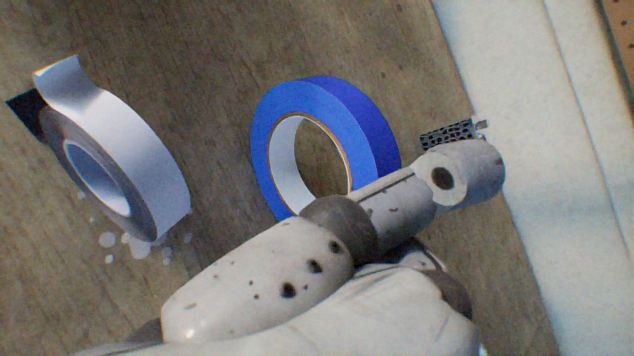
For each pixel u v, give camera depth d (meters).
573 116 0.518
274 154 0.291
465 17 0.562
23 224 0.209
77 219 0.226
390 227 0.080
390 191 0.084
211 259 0.274
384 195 0.083
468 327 0.067
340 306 0.061
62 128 0.181
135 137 0.174
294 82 0.245
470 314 0.071
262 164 0.298
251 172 0.309
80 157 0.209
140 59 0.268
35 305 0.205
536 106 0.543
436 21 0.552
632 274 0.535
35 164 0.218
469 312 0.071
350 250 0.073
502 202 0.575
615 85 0.468
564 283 0.601
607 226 0.536
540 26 0.507
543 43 0.511
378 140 0.225
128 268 0.239
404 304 0.063
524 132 0.564
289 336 0.055
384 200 0.082
